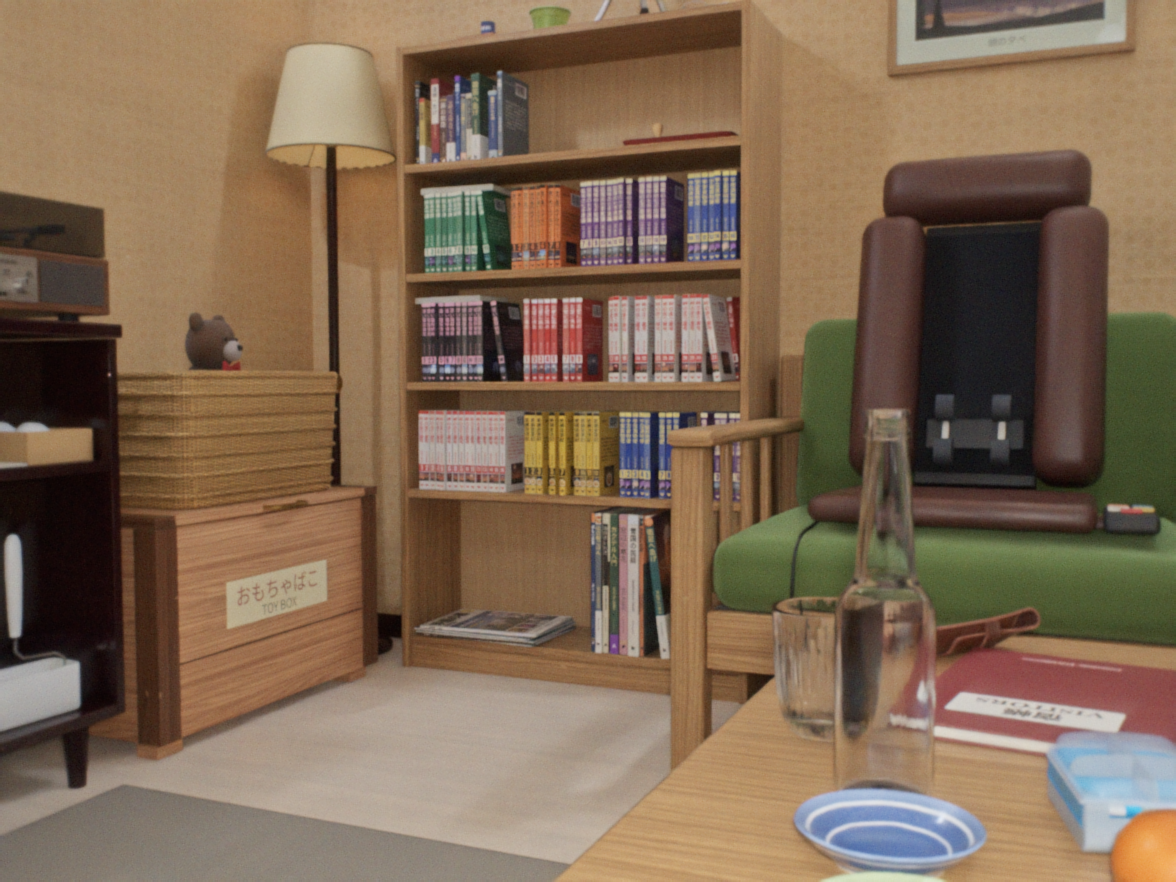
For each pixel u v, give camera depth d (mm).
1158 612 1554
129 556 1983
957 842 623
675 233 2422
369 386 2947
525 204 2490
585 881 601
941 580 1664
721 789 736
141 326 2468
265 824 1693
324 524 2387
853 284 2453
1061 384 1977
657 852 638
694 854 635
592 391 2687
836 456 2261
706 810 700
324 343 2995
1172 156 2204
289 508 2287
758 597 1775
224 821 1705
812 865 620
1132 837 556
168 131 2528
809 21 2462
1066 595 1599
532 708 2309
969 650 1082
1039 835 660
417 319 2645
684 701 1819
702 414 2358
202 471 2086
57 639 1929
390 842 1626
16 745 1707
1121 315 2120
